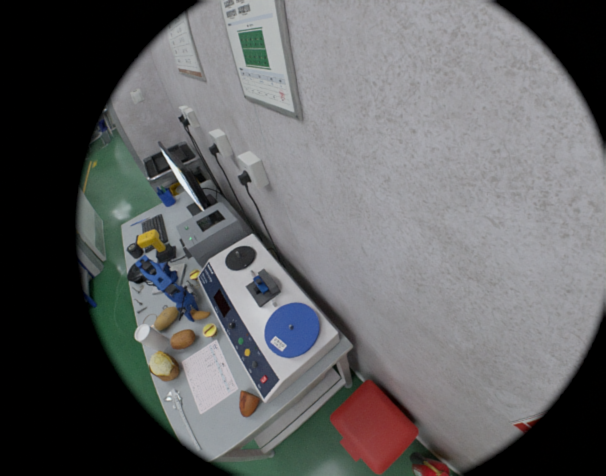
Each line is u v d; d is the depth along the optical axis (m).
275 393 0.662
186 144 1.972
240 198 1.299
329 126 0.344
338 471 1.028
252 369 0.707
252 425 0.636
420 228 0.310
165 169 1.618
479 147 0.197
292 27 0.285
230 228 1.031
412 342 0.528
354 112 0.290
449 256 0.296
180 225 1.036
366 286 0.561
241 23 0.353
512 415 0.361
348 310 0.797
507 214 0.208
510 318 0.266
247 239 1.055
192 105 1.066
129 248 1.105
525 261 0.216
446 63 0.178
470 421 0.516
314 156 0.424
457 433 0.639
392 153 0.279
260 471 1.020
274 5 0.272
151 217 1.367
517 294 0.242
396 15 0.183
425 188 0.269
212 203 1.393
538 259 0.204
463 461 0.786
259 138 0.589
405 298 0.443
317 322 0.743
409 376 0.680
